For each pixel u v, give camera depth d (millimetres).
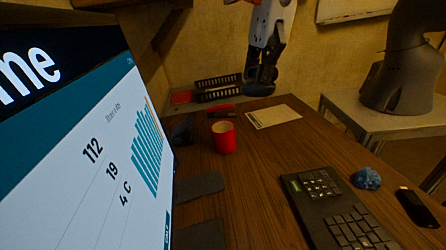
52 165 99
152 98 866
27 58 100
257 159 549
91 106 149
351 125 706
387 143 1528
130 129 216
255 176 494
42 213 88
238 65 1335
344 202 382
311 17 1231
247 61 384
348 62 1473
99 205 129
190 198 451
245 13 1151
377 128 627
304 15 1216
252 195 445
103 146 152
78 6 410
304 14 1213
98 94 164
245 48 1274
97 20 201
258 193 447
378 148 1115
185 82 1342
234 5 1117
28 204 82
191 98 1068
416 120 636
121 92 215
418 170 1267
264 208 412
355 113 724
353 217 350
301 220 367
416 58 595
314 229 345
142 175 218
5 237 71
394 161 1360
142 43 569
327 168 465
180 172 546
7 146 79
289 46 1318
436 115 645
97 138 146
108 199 141
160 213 248
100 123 156
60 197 100
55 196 97
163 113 969
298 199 402
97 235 120
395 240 313
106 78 186
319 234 337
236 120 765
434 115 646
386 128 621
